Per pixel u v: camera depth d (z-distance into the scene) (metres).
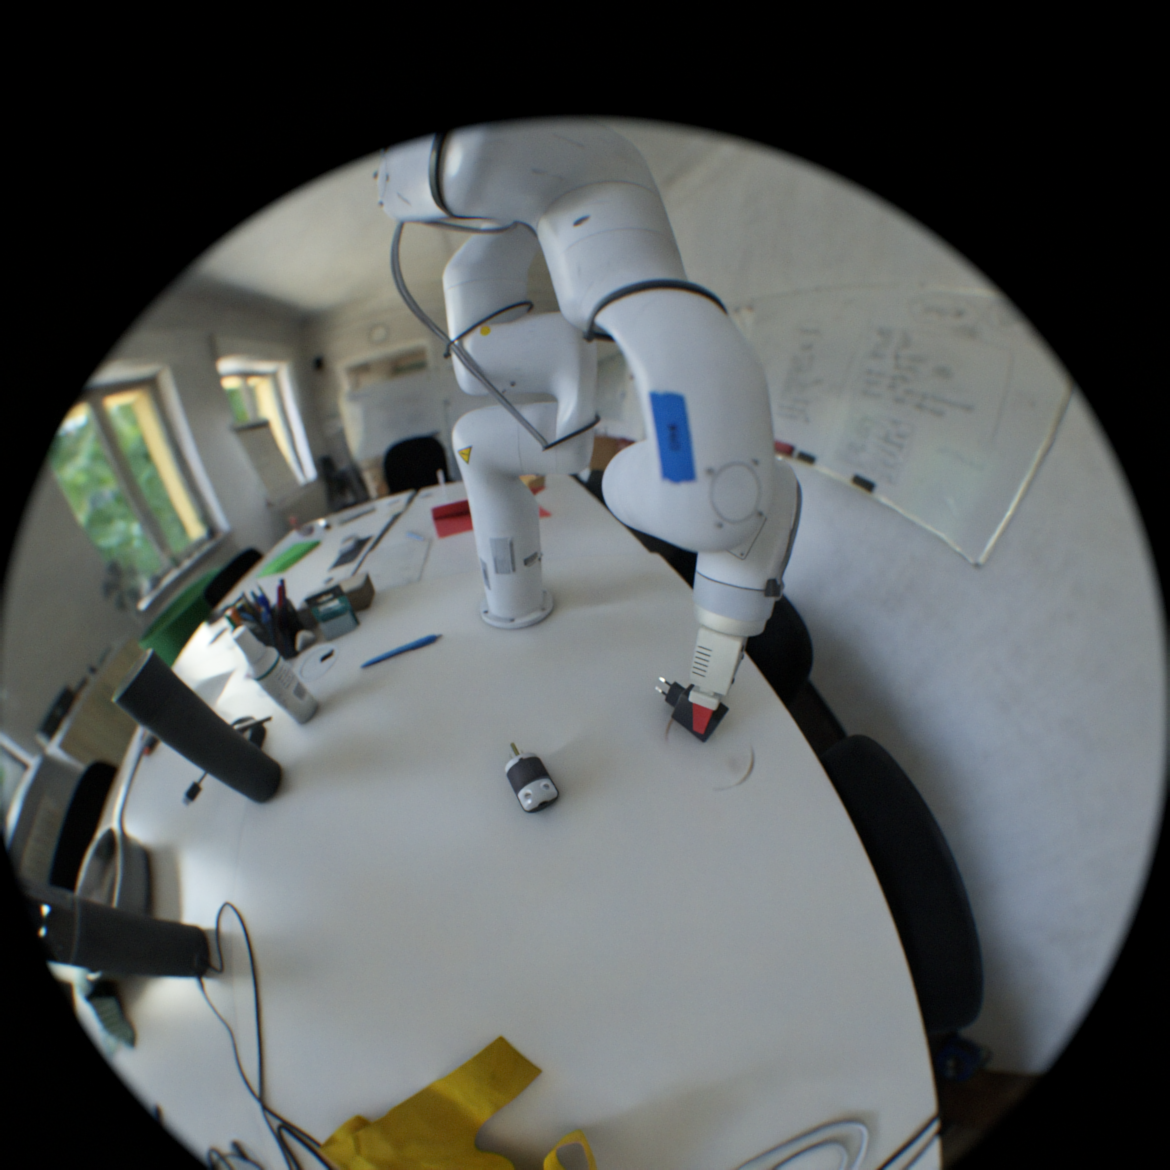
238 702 0.369
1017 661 0.343
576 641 0.445
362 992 0.162
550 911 0.234
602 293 0.064
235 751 0.208
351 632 0.458
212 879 0.187
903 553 0.705
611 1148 0.087
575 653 0.429
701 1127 0.095
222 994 0.103
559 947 0.214
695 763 0.330
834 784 0.325
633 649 0.440
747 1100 0.106
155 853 0.164
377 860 0.245
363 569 0.654
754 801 0.301
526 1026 0.167
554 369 0.185
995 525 0.297
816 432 0.833
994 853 0.390
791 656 0.403
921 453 0.440
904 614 0.780
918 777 0.784
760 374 0.075
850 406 0.601
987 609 0.424
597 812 0.294
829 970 0.178
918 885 0.202
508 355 0.166
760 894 0.239
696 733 0.344
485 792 0.301
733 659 0.239
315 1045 0.110
